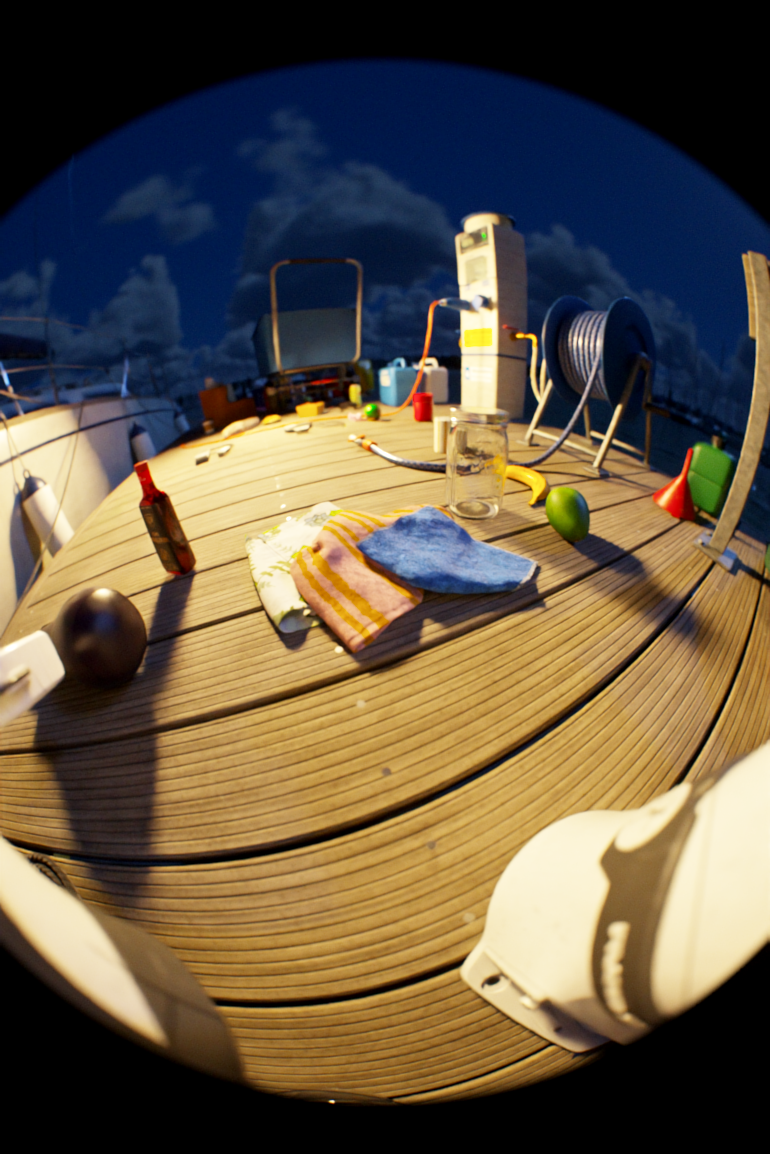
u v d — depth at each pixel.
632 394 0.614
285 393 2.600
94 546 0.532
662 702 0.193
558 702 0.220
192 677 0.259
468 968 0.066
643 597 0.304
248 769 0.191
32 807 0.102
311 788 0.182
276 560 0.389
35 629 0.309
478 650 0.273
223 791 0.175
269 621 0.318
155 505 0.326
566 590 0.327
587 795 0.153
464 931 0.094
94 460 1.140
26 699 0.076
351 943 0.091
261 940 0.086
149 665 0.268
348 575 0.318
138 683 0.249
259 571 0.362
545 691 0.230
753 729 0.126
